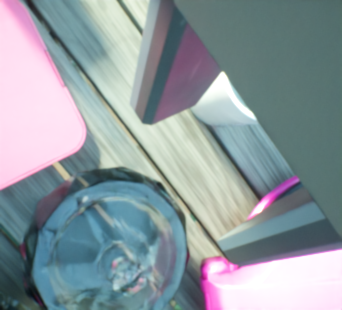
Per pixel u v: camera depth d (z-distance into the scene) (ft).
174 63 0.256
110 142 0.985
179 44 0.235
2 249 0.905
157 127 1.027
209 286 0.867
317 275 0.802
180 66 0.266
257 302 0.807
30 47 0.878
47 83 0.891
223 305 0.825
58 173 0.946
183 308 1.066
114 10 0.981
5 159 0.823
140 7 1.004
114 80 0.985
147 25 0.246
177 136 1.046
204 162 1.075
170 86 0.289
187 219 1.062
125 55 0.993
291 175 1.175
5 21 0.853
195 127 1.064
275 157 1.154
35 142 0.862
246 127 1.118
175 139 1.045
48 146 0.877
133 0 0.997
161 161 1.033
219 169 1.092
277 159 1.156
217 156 1.089
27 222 0.922
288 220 0.210
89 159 0.968
